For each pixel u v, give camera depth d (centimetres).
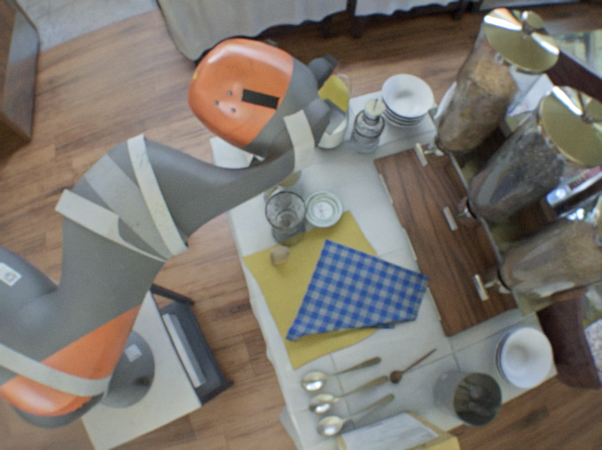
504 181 58.0
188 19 158.6
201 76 38.2
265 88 38.4
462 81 61.9
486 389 66.7
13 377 30.6
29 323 32.1
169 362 101.8
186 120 192.4
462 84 61.5
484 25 49.7
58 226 174.7
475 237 93.1
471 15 218.2
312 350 86.4
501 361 76.2
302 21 182.1
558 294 66.6
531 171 53.4
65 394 32.9
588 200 69.7
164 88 199.2
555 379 150.5
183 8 152.1
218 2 155.8
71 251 34.2
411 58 205.1
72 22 219.7
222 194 39.5
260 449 144.3
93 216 33.8
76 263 33.9
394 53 206.2
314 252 93.7
